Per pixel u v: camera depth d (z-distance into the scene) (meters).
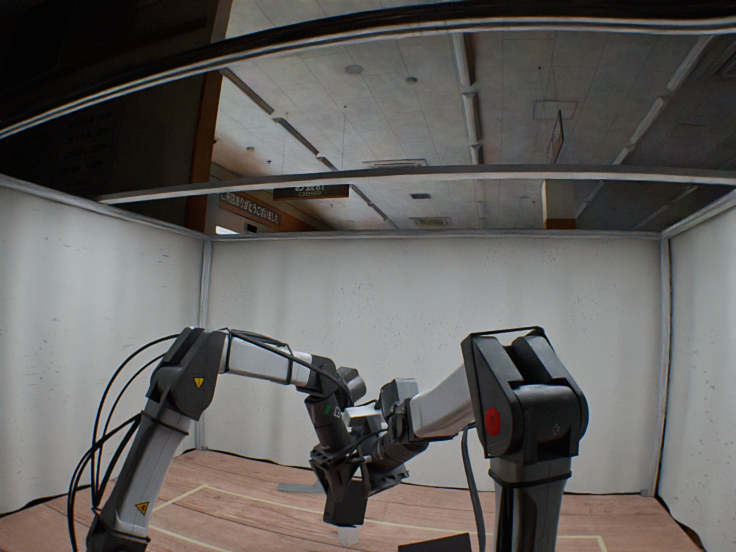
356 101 4.741
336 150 6.311
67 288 0.989
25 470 0.842
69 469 0.958
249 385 1.457
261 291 1.475
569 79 3.806
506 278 1.240
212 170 6.905
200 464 1.315
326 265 1.420
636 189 6.893
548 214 6.879
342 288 1.385
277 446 1.406
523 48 3.420
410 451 0.636
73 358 1.011
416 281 1.330
